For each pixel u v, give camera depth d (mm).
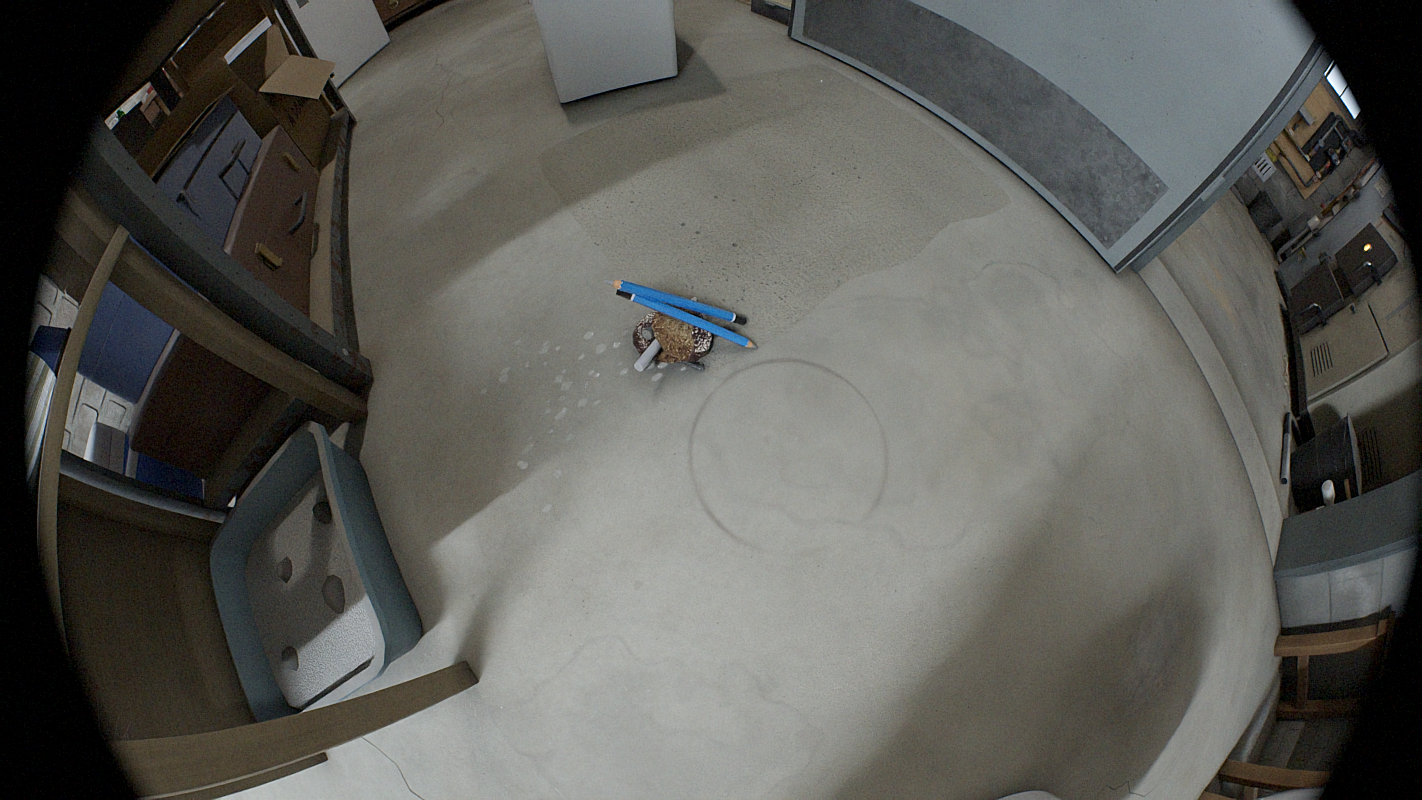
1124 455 449
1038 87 445
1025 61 425
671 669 369
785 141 606
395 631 304
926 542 413
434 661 352
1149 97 281
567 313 489
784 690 364
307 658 298
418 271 515
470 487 419
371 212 569
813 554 409
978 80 530
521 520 410
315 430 330
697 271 511
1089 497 429
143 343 144
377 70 885
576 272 510
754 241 529
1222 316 581
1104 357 500
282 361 286
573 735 339
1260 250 848
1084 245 581
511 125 633
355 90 839
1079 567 400
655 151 590
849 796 321
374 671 258
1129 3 182
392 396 450
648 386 461
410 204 568
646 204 549
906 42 574
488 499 416
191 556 230
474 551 397
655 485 427
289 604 319
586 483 426
